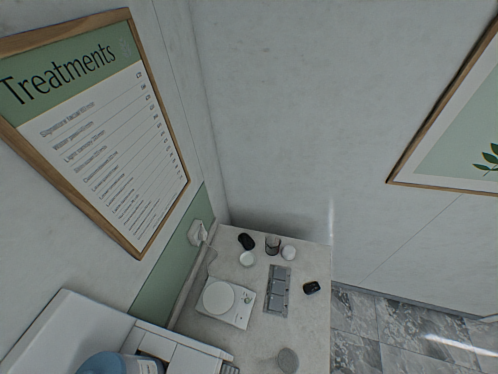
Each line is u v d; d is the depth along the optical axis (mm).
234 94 742
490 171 678
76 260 393
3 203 279
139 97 447
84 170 359
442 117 602
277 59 622
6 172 276
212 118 844
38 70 275
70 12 314
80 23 310
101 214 403
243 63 657
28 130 276
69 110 320
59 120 309
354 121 694
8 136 256
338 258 1394
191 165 757
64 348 368
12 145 265
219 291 828
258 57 633
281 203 1128
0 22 248
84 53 326
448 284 1257
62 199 350
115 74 383
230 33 607
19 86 260
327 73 613
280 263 947
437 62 527
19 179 290
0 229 280
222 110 804
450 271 1156
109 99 381
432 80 557
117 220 448
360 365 1374
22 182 294
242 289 832
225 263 973
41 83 281
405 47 523
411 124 652
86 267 416
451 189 761
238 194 1176
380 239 1119
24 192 298
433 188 779
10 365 298
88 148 359
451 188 759
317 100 678
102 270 455
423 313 1532
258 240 1037
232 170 1042
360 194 924
